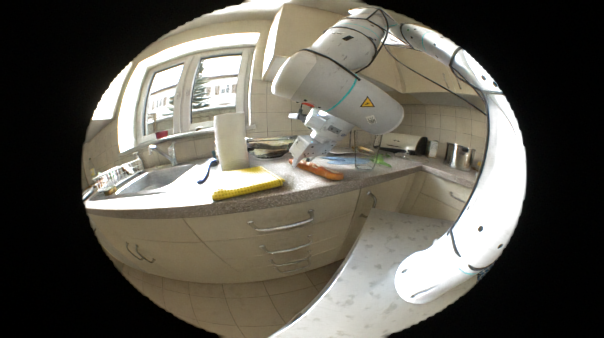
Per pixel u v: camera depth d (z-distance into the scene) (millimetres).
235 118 329
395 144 879
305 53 102
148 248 173
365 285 118
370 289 107
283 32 236
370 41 81
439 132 682
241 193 236
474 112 289
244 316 194
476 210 50
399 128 1052
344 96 143
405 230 239
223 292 378
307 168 383
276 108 716
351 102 151
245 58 604
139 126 464
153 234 185
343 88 133
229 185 247
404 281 93
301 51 103
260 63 532
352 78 126
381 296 83
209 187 277
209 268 313
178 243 231
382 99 147
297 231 372
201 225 247
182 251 243
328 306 84
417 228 234
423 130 822
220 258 313
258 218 301
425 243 177
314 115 270
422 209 519
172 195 219
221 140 339
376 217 311
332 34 80
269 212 305
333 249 532
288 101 721
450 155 448
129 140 403
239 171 345
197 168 442
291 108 749
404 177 507
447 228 193
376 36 71
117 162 308
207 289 355
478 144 364
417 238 201
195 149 626
